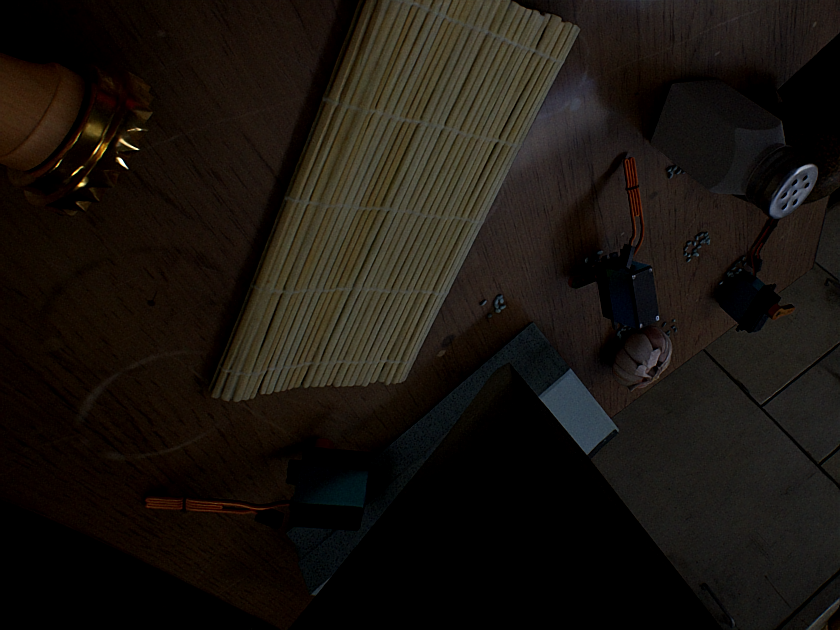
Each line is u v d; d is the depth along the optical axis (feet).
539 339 1.667
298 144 1.043
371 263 1.230
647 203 1.680
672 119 1.465
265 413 1.343
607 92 1.365
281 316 1.167
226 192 1.022
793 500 6.009
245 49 0.917
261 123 0.990
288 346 1.229
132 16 0.821
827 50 0.393
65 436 1.114
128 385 1.124
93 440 1.149
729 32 1.475
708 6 1.388
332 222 1.124
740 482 6.164
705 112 1.392
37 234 0.906
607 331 1.943
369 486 1.459
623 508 0.251
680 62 1.440
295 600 1.817
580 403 1.717
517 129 1.231
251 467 1.412
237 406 1.290
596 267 1.646
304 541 1.592
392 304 1.325
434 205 1.232
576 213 1.539
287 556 1.676
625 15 1.272
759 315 2.148
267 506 1.343
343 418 1.490
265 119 0.990
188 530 1.414
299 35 0.947
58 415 1.084
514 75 1.155
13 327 0.962
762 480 6.148
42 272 0.939
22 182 0.736
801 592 5.575
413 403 1.606
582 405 1.730
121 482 1.237
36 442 1.091
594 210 1.572
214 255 1.073
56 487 1.164
